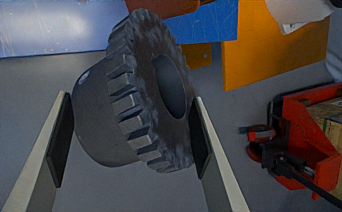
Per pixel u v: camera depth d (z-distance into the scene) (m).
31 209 0.064
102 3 0.213
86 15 0.209
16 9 0.183
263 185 1.672
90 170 1.008
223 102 1.296
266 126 1.426
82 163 0.984
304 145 1.253
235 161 1.460
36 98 0.844
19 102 0.821
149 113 0.085
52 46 0.201
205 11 0.268
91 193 1.035
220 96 1.276
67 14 0.201
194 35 0.268
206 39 0.277
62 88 0.879
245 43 0.404
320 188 0.963
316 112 1.257
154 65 0.122
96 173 1.025
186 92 0.128
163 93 0.133
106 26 0.219
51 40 0.200
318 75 1.694
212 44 1.171
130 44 0.086
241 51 0.404
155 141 0.087
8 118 0.816
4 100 0.798
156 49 0.106
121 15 0.223
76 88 0.110
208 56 1.161
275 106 1.467
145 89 0.087
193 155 0.110
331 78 1.789
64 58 0.859
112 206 1.103
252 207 1.668
